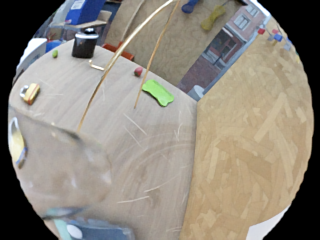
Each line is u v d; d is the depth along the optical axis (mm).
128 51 1048
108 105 245
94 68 283
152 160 226
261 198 81
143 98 308
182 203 199
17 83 98
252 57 211
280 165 80
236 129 195
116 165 188
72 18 482
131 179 187
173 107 347
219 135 235
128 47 1017
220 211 127
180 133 303
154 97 331
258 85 173
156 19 779
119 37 948
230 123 219
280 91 113
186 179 236
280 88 114
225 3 452
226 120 235
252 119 165
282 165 76
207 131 284
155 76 397
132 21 784
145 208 166
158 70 1137
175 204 193
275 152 97
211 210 143
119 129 229
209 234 108
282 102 106
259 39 186
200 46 876
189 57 975
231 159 172
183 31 817
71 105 198
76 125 185
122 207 151
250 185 111
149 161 222
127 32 903
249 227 64
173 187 213
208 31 756
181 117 339
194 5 575
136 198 171
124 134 228
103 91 258
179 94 403
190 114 369
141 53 1044
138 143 233
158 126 281
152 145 245
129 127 242
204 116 334
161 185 205
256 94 173
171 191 206
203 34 790
